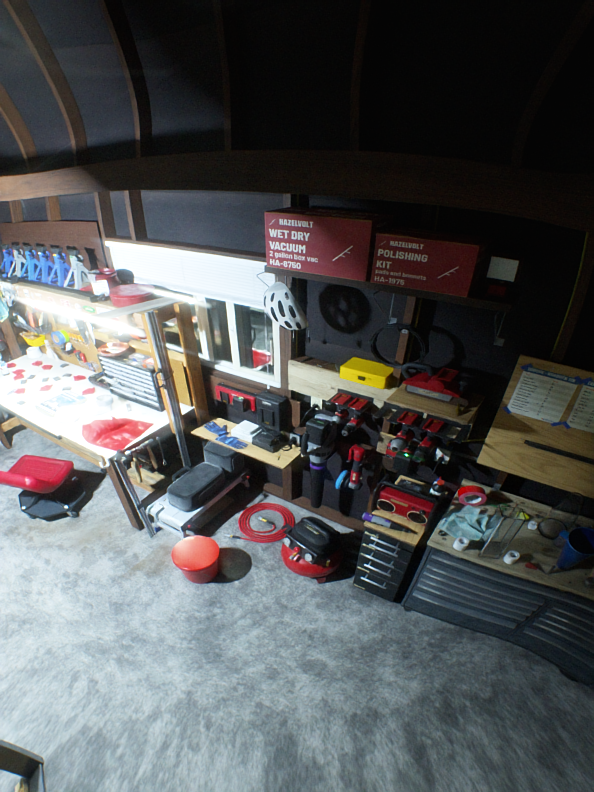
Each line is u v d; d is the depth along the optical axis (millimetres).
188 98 1864
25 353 4407
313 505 2919
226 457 3023
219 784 1791
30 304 3171
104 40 1946
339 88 1515
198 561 2573
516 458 2027
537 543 1925
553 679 2084
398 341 2112
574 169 1295
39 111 2428
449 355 2014
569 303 1566
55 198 2804
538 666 2121
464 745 1880
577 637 1823
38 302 3065
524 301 1700
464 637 2305
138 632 2366
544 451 1925
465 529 2024
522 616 1935
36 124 2507
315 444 2488
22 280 2930
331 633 2402
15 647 2213
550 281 1598
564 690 2059
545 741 1932
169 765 1830
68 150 2494
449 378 1820
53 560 2822
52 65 2139
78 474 3620
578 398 1701
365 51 1353
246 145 1905
